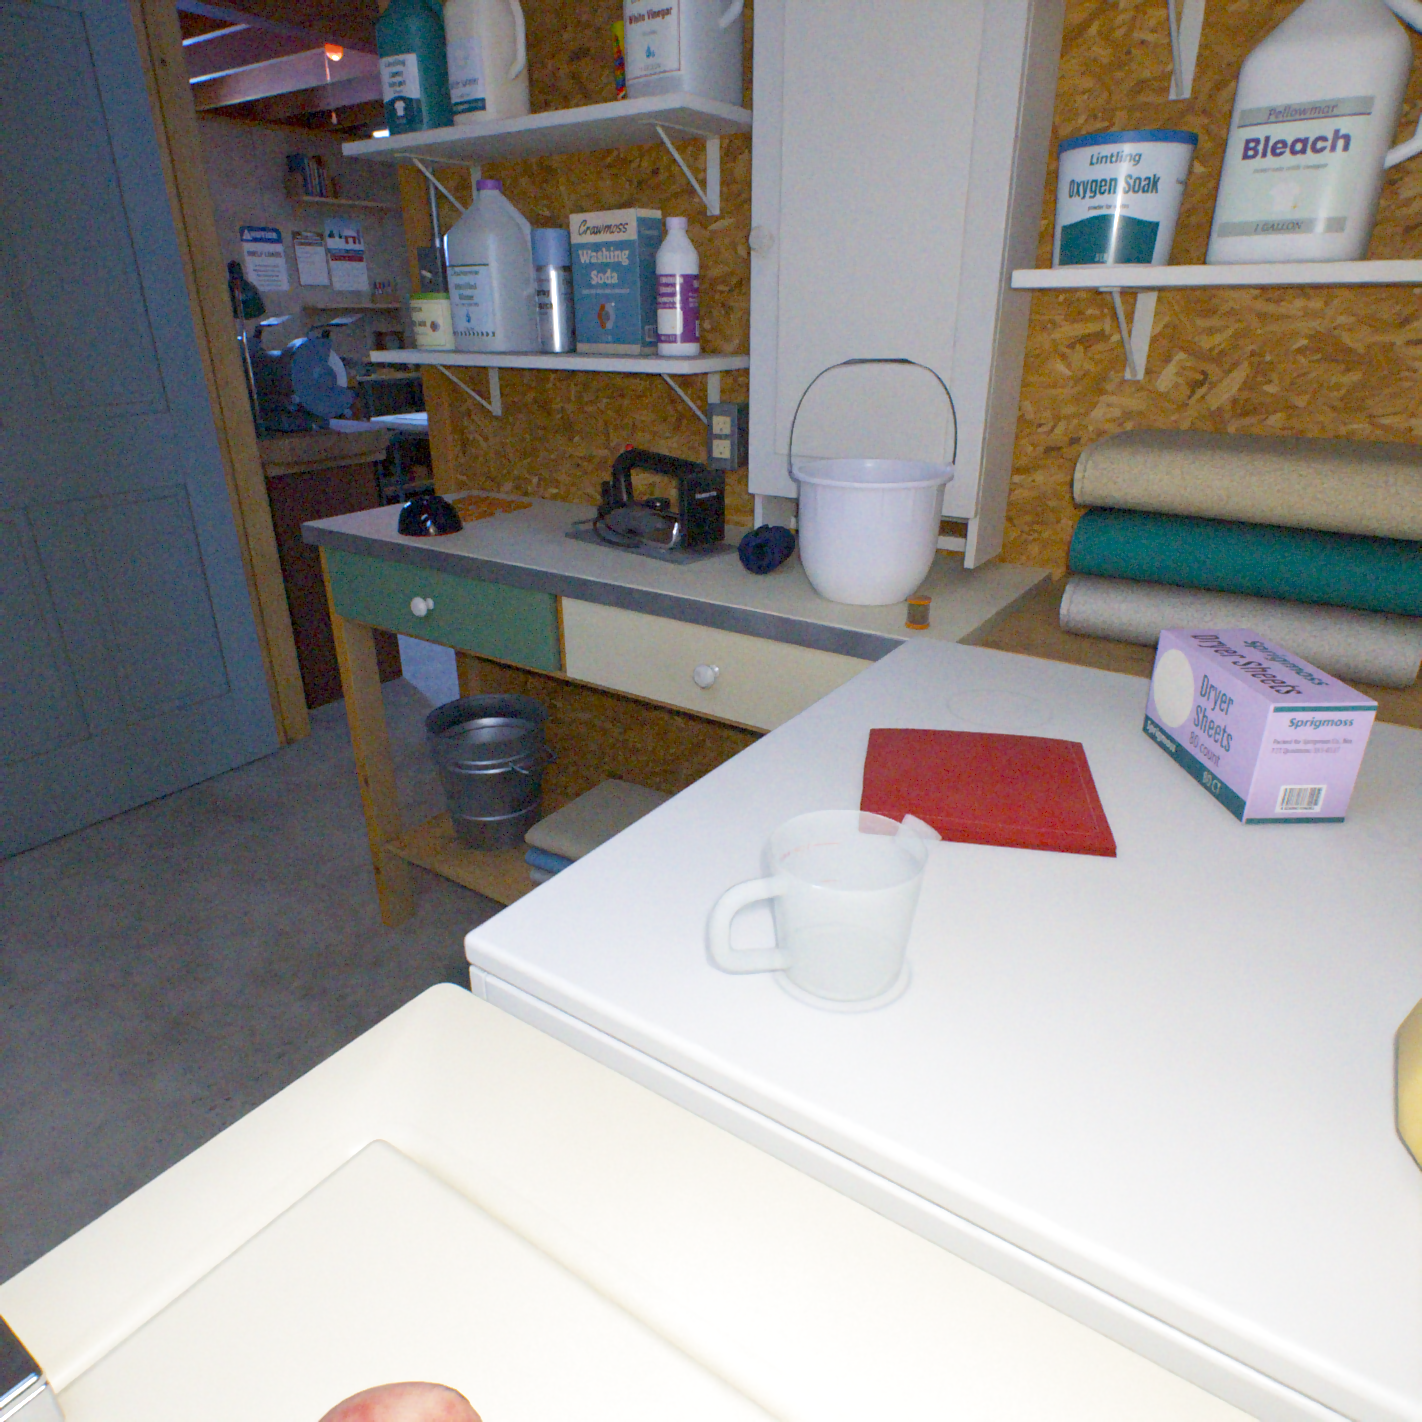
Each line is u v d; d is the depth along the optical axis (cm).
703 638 130.3
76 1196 146.7
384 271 655.7
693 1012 50.8
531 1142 42.9
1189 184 116.6
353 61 452.9
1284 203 95.5
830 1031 49.4
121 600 245.1
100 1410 32.5
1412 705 92.6
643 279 150.7
